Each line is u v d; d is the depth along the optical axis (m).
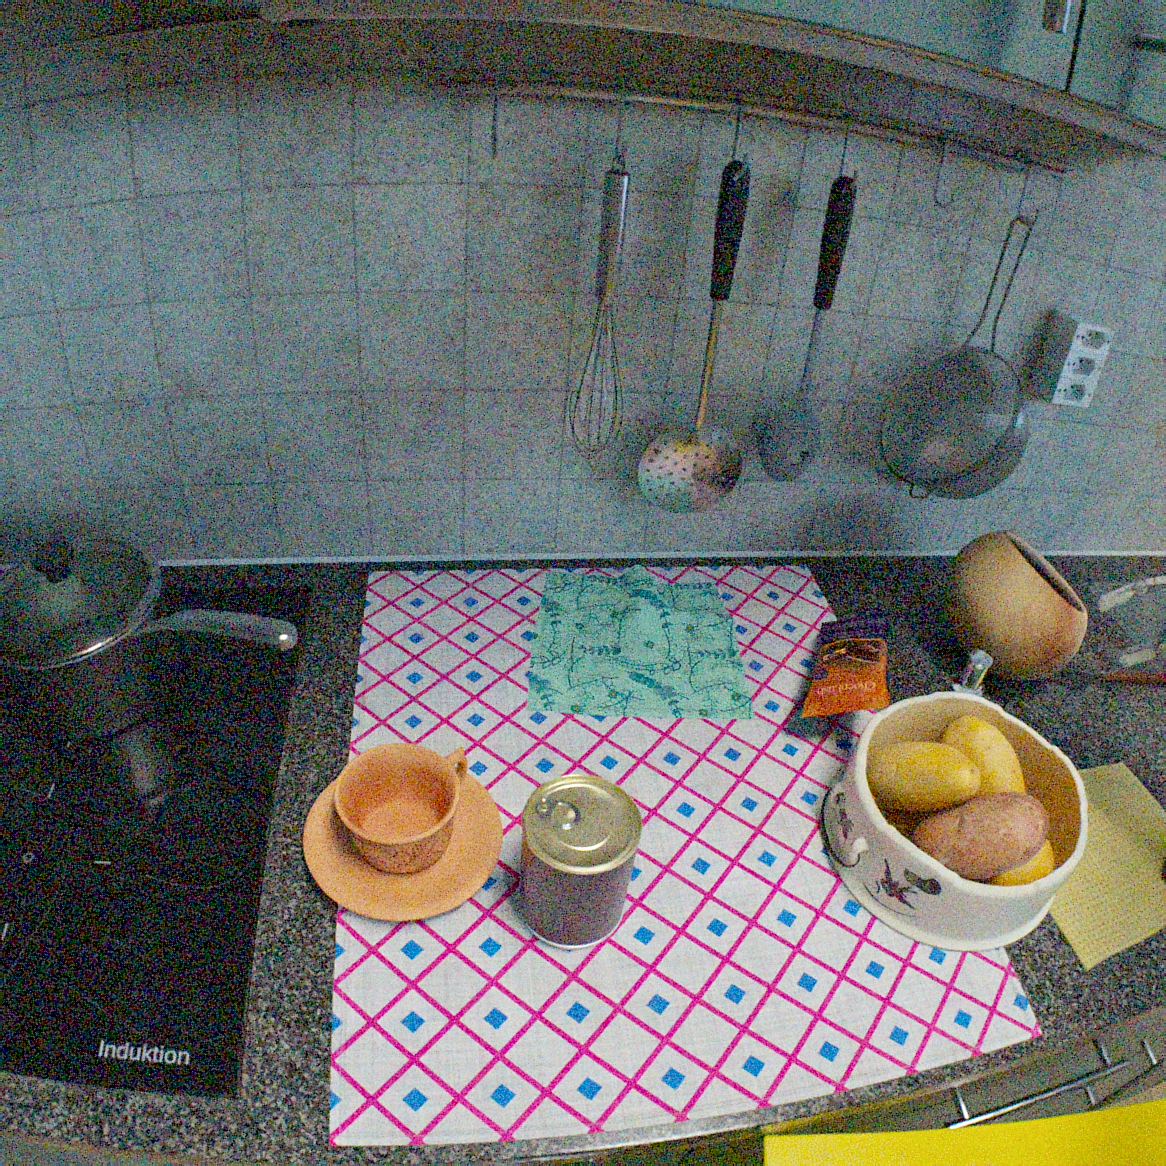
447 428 0.791
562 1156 0.420
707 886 0.582
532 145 0.634
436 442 0.799
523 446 0.815
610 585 0.866
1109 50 0.319
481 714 0.706
